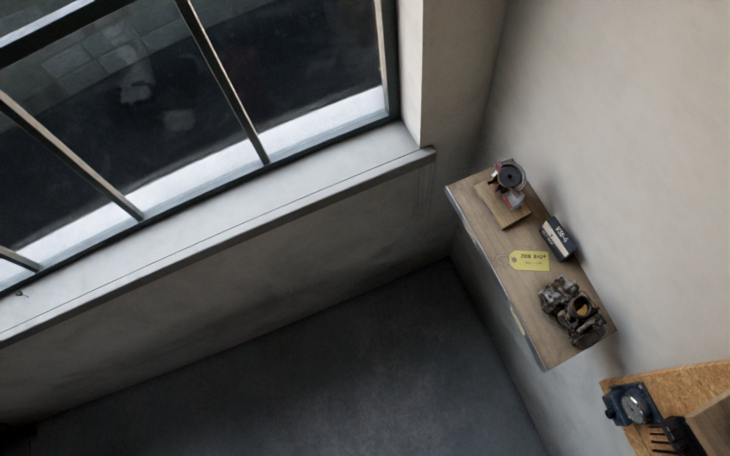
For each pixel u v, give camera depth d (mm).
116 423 1943
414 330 2000
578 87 685
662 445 743
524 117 914
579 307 812
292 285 1639
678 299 624
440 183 1373
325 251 1481
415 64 882
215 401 1953
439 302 2041
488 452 1727
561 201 904
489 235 977
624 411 799
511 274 933
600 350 956
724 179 462
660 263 643
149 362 1797
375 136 1168
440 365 1917
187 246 1094
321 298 1922
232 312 1642
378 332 2016
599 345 954
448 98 985
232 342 1995
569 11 615
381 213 1393
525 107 891
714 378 550
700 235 533
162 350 1721
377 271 1899
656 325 705
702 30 413
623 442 974
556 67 721
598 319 786
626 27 518
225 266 1280
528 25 742
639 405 739
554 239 909
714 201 489
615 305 828
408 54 895
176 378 2018
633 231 689
